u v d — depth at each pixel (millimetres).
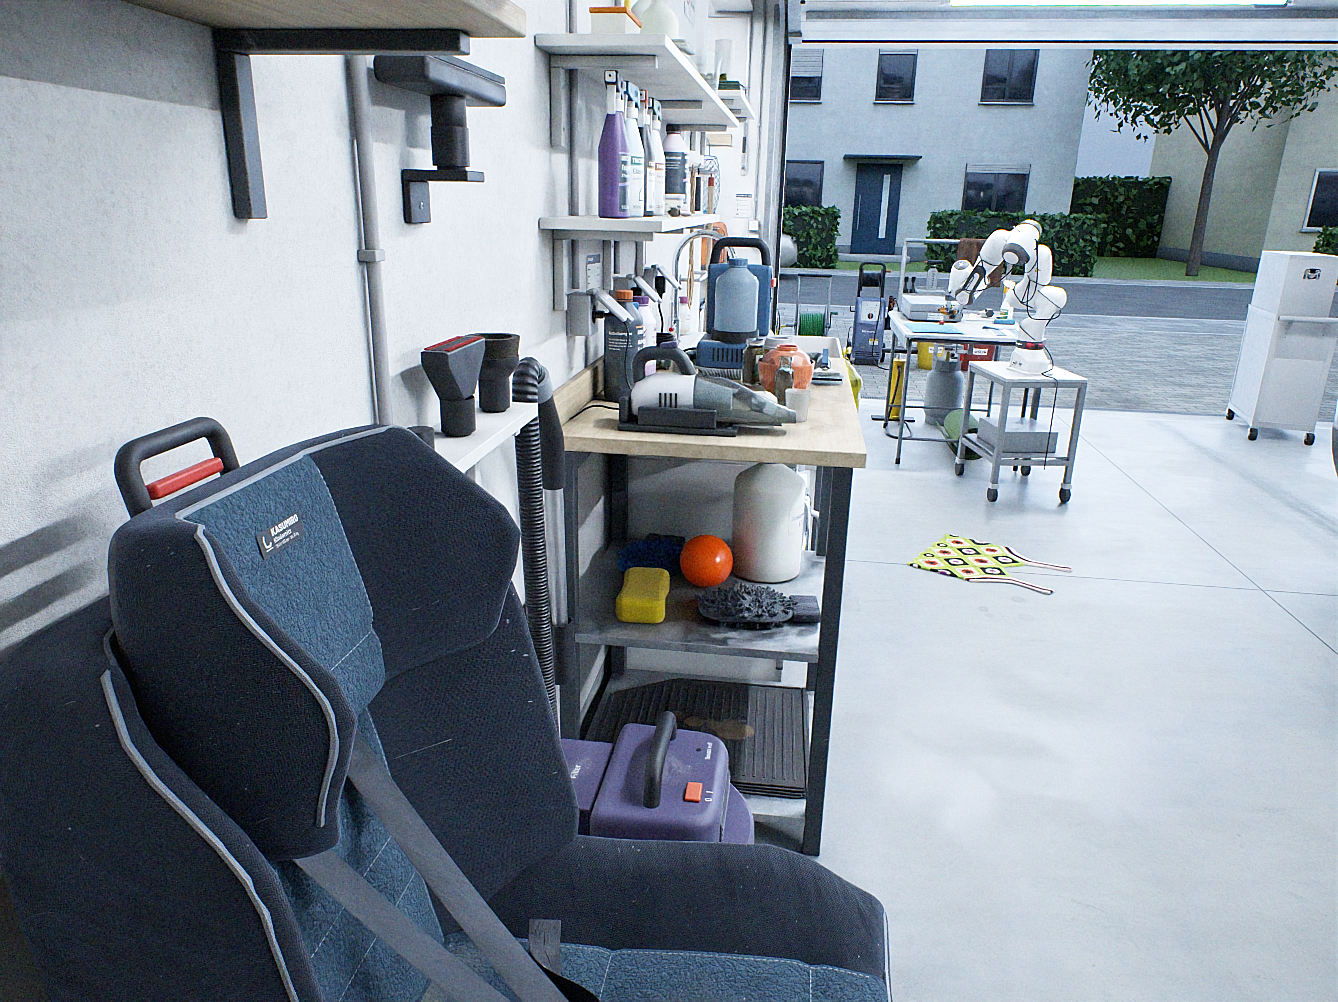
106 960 454
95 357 609
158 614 458
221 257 734
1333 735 2405
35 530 570
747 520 2066
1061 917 1764
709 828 1232
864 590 3242
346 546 672
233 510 555
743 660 2440
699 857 842
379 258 961
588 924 830
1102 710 2499
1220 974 1640
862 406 6218
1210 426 5876
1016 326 4928
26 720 451
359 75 905
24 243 548
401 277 1065
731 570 2166
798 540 2098
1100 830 2014
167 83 660
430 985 772
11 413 546
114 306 623
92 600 620
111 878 444
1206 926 1750
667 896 830
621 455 2262
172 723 468
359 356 976
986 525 3938
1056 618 3056
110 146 610
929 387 5686
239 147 727
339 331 930
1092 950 1687
